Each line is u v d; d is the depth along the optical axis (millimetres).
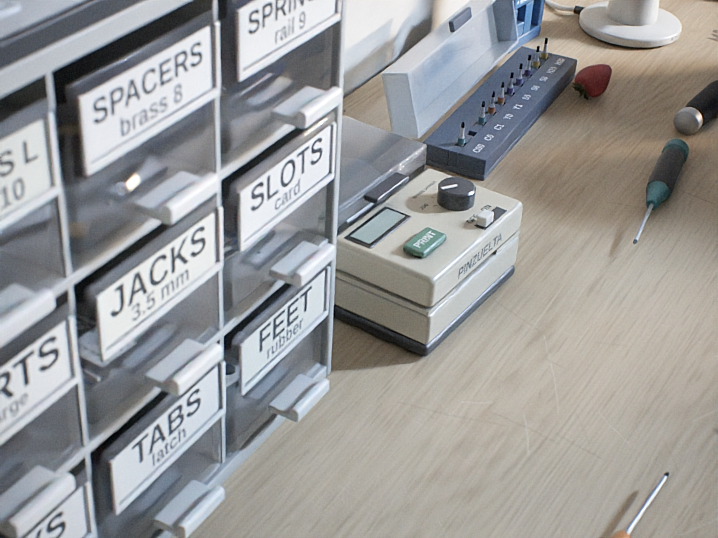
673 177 791
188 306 522
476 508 556
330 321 609
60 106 504
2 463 446
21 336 443
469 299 663
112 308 434
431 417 606
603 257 735
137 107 410
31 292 378
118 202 455
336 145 554
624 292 705
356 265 639
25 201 375
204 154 475
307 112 482
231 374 604
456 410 612
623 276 719
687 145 830
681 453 593
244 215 496
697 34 1026
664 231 763
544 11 1052
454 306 648
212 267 486
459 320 662
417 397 618
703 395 631
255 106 525
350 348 649
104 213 448
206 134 470
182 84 429
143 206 424
